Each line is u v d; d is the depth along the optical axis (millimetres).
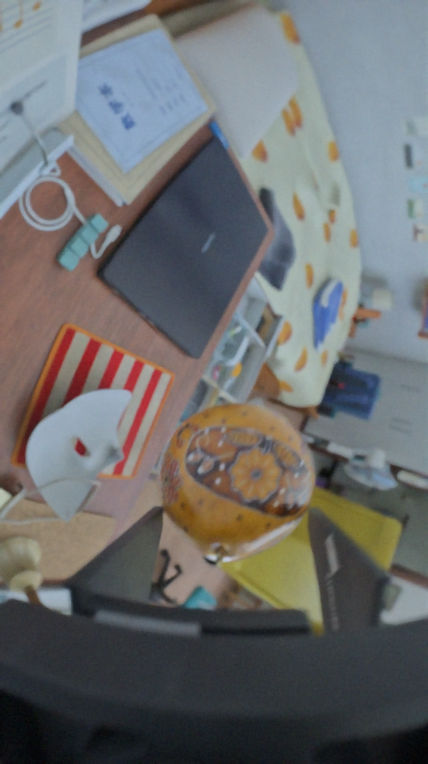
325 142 1125
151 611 52
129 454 442
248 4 519
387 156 1209
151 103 296
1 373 279
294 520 113
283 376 1581
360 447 2705
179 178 375
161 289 402
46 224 279
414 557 3780
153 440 481
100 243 335
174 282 417
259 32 524
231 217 476
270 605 2781
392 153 1177
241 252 517
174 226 391
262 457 111
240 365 765
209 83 526
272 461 111
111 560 69
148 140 312
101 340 366
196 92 339
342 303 1746
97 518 414
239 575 1911
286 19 696
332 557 83
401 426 2575
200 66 489
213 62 487
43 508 340
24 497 321
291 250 1006
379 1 555
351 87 970
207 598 1557
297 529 1614
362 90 957
